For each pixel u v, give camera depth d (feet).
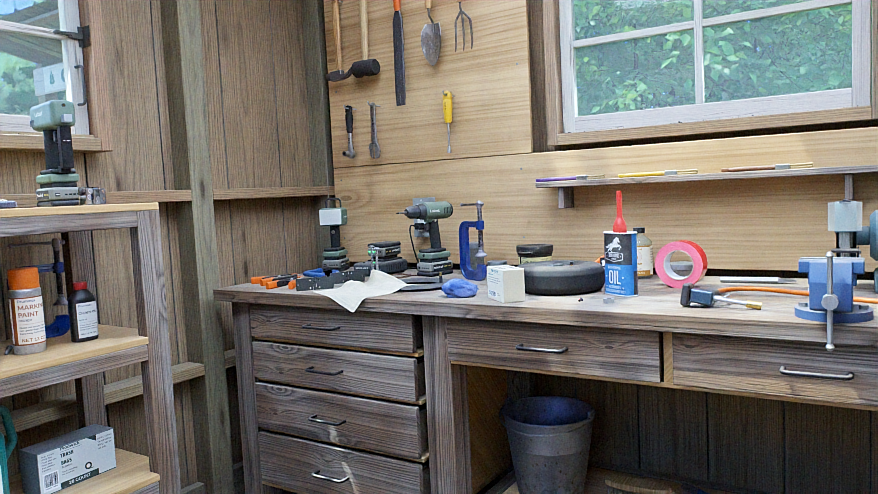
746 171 6.113
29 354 5.138
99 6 6.552
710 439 7.196
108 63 6.941
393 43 8.260
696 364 4.868
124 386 6.810
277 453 7.311
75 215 5.100
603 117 7.351
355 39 8.781
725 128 6.561
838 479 6.583
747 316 4.648
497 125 7.803
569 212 7.431
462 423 6.260
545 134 7.878
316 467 7.014
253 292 7.142
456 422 6.168
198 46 7.529
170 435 5.801
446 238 8.315
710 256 6.687
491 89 7.801
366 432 6.604
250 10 8.541
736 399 7.019
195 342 7.654
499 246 7.933
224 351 8.194
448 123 7.956
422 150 8.385
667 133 6.855
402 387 6.316
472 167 8.029
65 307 6.572
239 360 7.601
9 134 5.865
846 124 6.278
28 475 5.381
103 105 6.588
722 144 6.533
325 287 7.057
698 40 6.774
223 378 7.830
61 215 5.013
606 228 7.225
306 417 7.025
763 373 4.634
